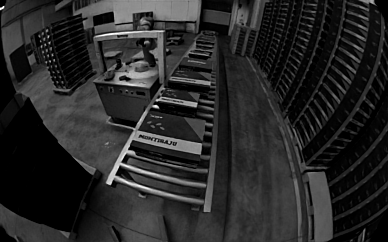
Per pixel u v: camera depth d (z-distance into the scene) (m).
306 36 1.607
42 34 1.374
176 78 1.320
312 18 1.284
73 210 0.811
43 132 0.589
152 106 1.182
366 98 0.522
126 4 7.228
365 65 0.448
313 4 1.104
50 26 1.283
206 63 1.683
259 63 4.119
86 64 2.847
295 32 1.902
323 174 1.318
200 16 8.109
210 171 0.794
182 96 1.119
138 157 0.817
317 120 1.442
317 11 1.052
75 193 0.906
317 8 1.020
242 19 12.036
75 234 0.716
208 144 0.930
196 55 1.972
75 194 0.904
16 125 0.330
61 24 1.544
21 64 2.862
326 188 1.135
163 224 0.987
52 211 0.532
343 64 0.860
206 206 0.634
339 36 0.778
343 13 0.511
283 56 2.513
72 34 2.180
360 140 0.733
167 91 1.159
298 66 1.996
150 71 1.617
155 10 7.575
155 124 0.861
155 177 0.734
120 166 0.752
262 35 3.927
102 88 1.531
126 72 1.649
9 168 0.216
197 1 6.837
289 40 2.184
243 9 11.173
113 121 2.037
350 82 0.776
